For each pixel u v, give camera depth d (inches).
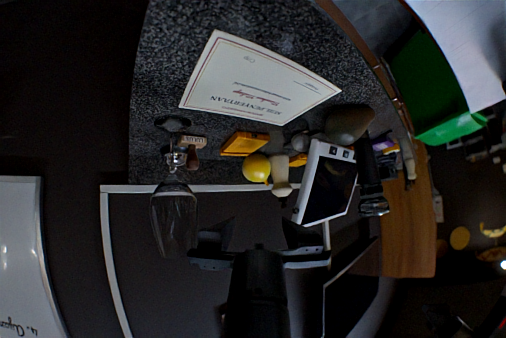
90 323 10.32
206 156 20.88
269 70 7.77
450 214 93.51
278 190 21.47
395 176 42.62
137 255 15.66
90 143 14.68
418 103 31.69
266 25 5.23
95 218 13.92
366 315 44.90
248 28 5.33
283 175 21.92
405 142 21.11
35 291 7.26
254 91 9.44
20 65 8.04
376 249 45.33
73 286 10.65
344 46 6.05
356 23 31.22
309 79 8.52
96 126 15.24
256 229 24.96
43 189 10.80
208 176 21.59
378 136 18.28
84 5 13.21
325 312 25.94
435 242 40.31
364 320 43.71
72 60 13.27
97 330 10.47
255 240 24.49
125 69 17.81
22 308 5.28
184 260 18.44
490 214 57.35
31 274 7.57
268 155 23.21
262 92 9.59
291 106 11.35
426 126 30.71
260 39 5.92
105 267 13.36
